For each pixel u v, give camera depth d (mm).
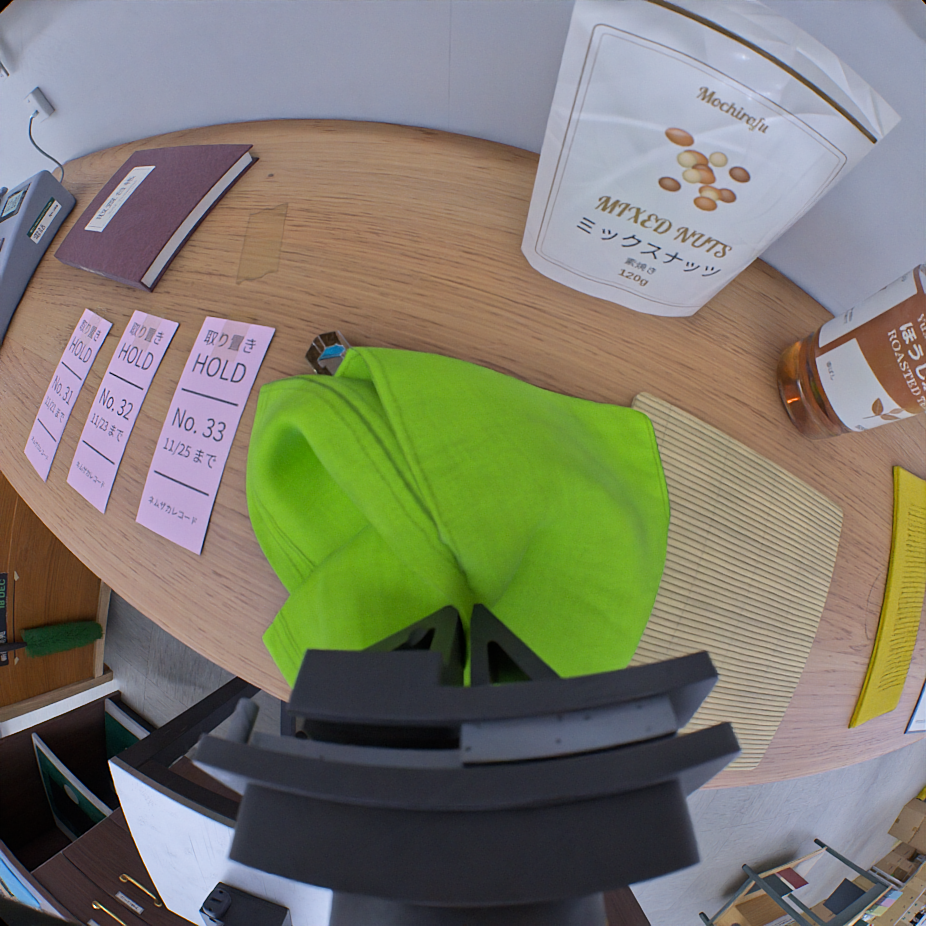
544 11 103
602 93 82
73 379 167
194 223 185
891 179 80
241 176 194
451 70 160
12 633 440
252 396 171
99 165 204
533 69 146
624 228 136
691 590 163
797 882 525
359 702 64
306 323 178
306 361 175
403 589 134
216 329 174
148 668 894
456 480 114
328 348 163
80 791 378
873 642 164
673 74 65
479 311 183
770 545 168
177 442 165
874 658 158
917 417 198
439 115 201
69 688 635
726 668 157
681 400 181
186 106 186
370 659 73
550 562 133
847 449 184
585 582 132
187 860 204
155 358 171
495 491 112
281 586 159
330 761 52
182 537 157
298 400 121
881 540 176
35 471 157
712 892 780
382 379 128
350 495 124
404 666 71
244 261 183
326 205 191
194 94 173
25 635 484
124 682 873
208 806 244
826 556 168
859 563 173
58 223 182
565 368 180
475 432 121
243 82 170
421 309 181
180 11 75
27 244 154
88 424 163
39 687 509
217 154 181
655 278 159
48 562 603
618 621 134
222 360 172
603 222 137
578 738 56
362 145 201
